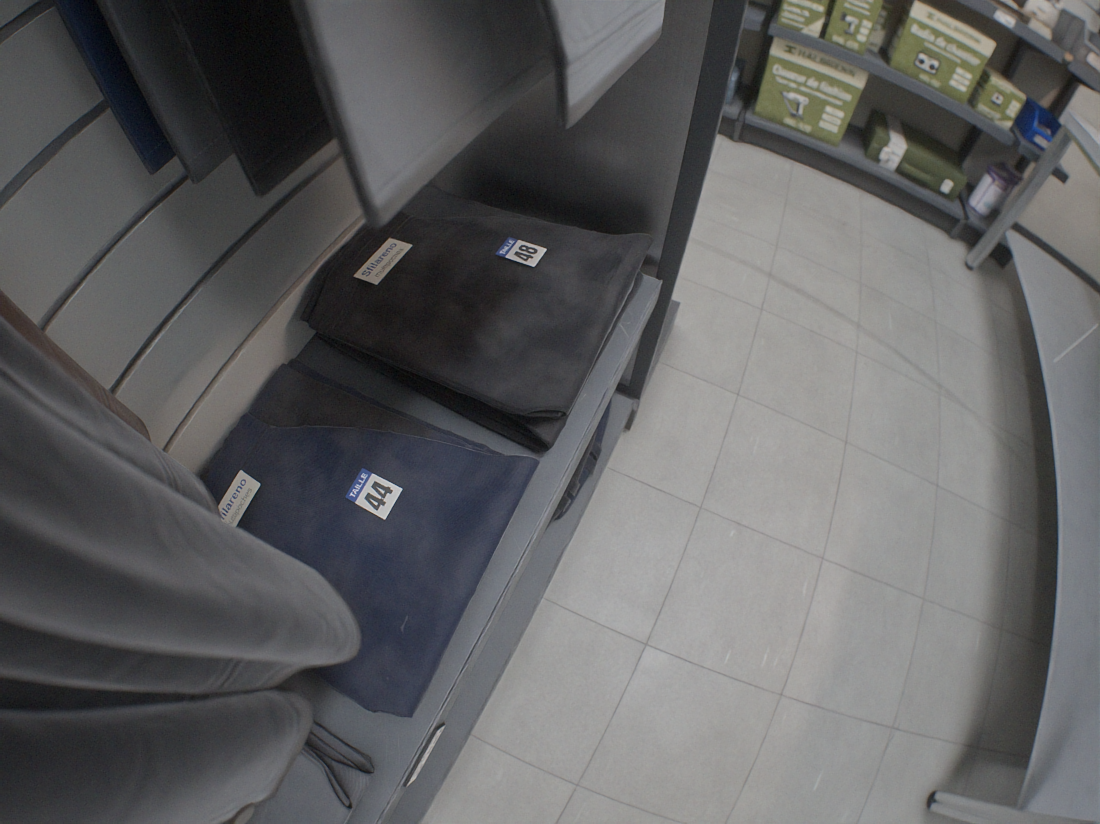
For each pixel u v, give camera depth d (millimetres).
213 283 385
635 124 443
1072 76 777
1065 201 1168
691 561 861
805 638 774
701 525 896
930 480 922
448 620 360
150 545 86
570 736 705
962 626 744
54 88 157
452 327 467
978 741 604
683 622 804
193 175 193
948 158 1274
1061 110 893
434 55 145
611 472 953
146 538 86
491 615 401
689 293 1190
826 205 1419
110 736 65
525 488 421
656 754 684
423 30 132
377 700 334
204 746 96
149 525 91
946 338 1138
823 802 604
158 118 159
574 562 865
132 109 176
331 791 262
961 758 594
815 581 828
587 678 758
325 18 96
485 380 435
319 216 484
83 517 66
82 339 266
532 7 183
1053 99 914
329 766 296
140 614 64
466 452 448
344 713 350
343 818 251
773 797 623
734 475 946
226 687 138
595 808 636
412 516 411
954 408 1019
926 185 1329
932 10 816
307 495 420
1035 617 721
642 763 677
